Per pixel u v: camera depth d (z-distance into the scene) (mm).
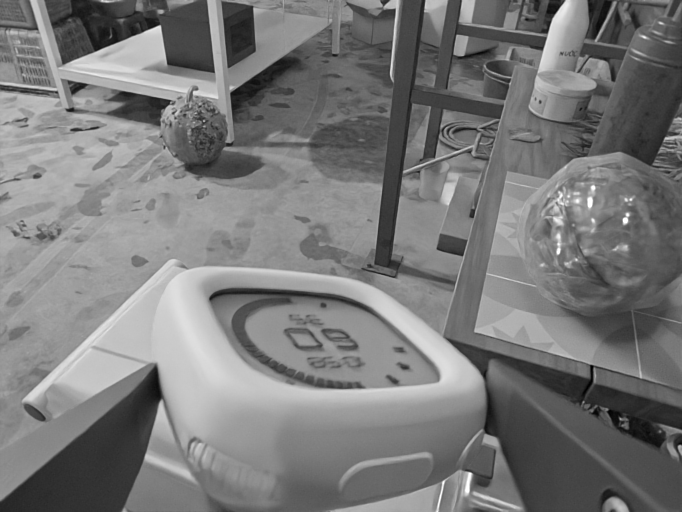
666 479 76
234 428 93
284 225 1927
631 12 2996
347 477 99
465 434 116
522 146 811
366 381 119
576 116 886
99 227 1857
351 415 99
